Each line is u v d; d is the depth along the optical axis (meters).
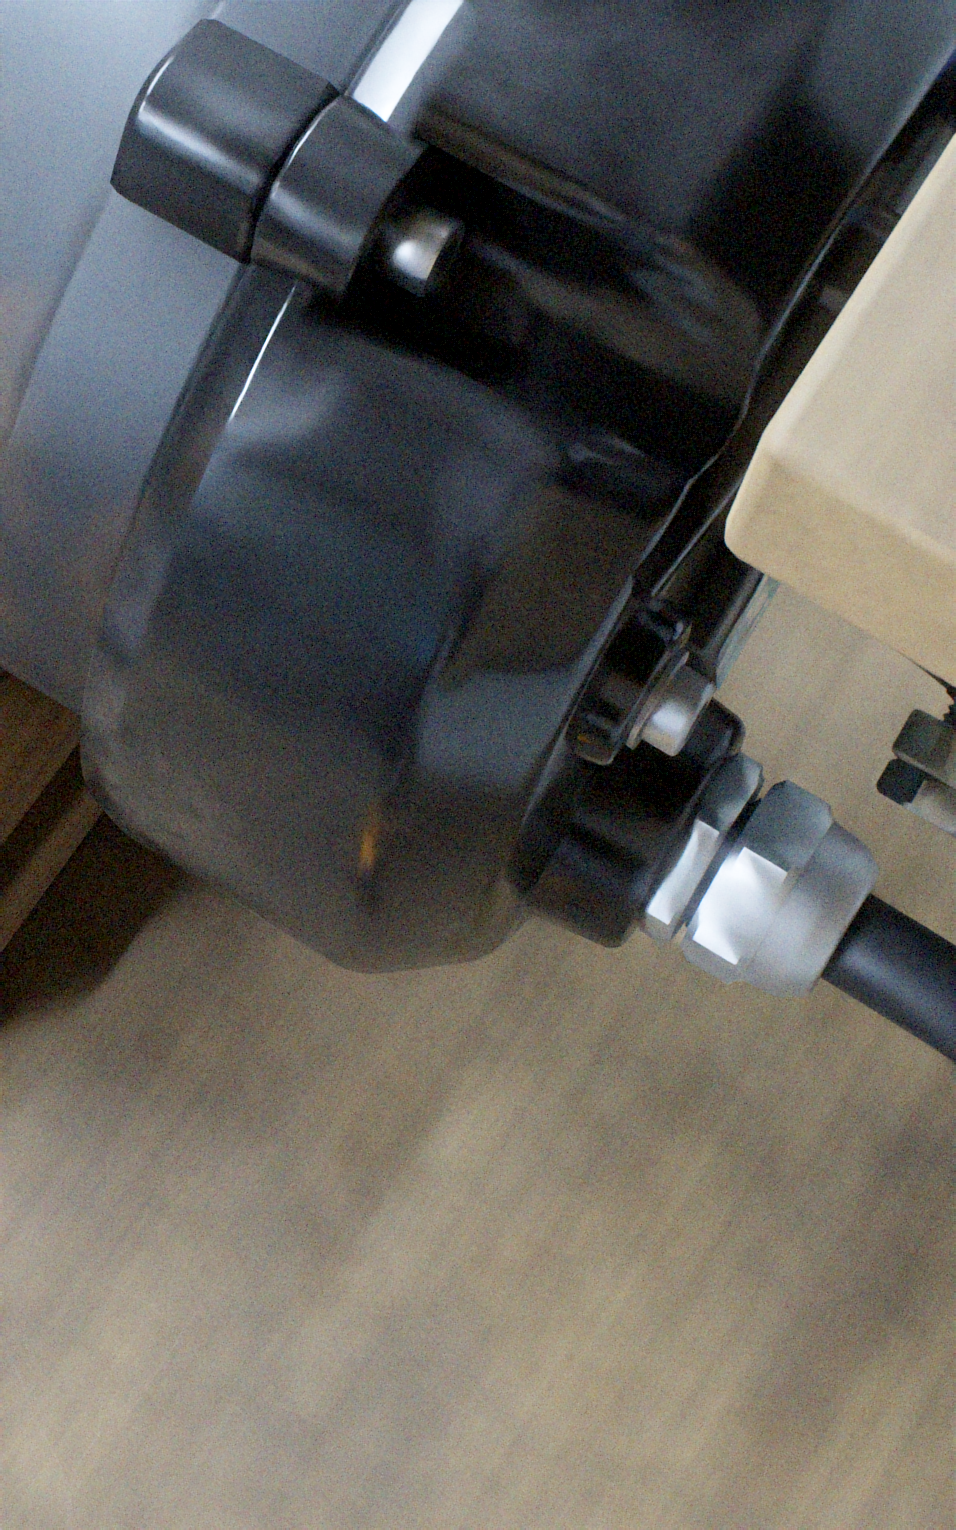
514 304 0.396
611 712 0.407
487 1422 0.516
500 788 0.405
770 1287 0.526
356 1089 0.539
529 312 0.395
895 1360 0.522
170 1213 0.529
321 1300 0.523
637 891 0.449
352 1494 0.510
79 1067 0.539
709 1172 0.534
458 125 0.385
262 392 0.392
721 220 0.380
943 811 0.476
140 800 0.436
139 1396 0.516
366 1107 0.537
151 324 0.406
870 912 0.451
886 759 0.568
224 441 0.395
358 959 0.442
